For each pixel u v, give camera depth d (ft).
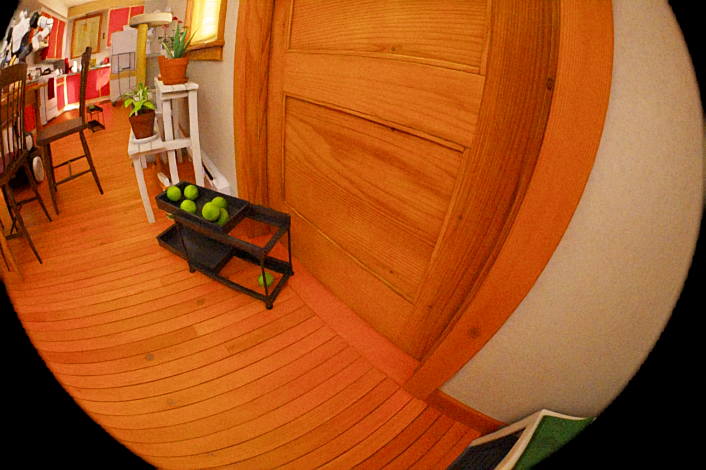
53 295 1.209
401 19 1.451
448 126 1.369
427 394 1.369
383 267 2.008
